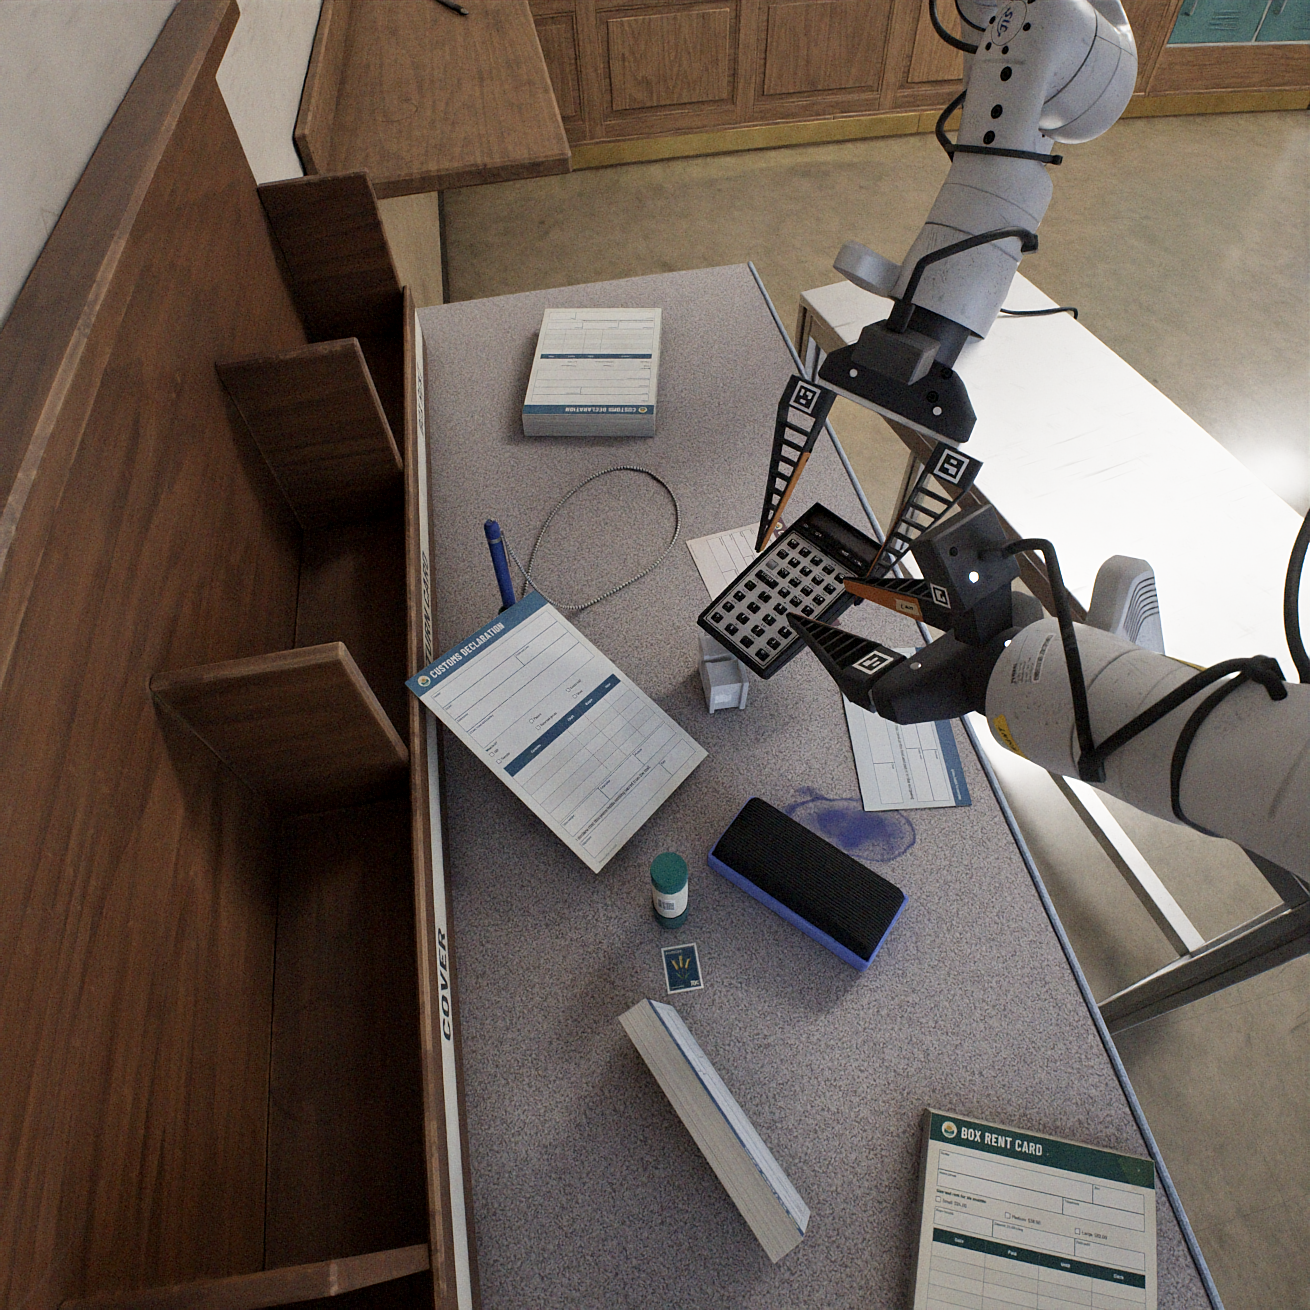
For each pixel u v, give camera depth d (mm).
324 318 922
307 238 844
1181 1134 1298
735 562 779
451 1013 533
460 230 2980
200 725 492
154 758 450
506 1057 541
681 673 712
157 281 545
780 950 577
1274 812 272
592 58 2897
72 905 356
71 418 356
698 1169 501
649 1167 502
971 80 507
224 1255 415
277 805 591
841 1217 483
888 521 2093
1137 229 2890
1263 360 2445
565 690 651
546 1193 495
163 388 533
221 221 684
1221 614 874
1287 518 952
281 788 572
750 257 2814
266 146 888
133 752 429
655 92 3035
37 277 406
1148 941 1481
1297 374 2405
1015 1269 450
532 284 2756
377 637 706
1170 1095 1333
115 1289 327
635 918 593
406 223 1971
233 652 579
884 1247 473
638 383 897
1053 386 1097
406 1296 442
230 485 623
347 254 867
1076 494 981
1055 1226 461
